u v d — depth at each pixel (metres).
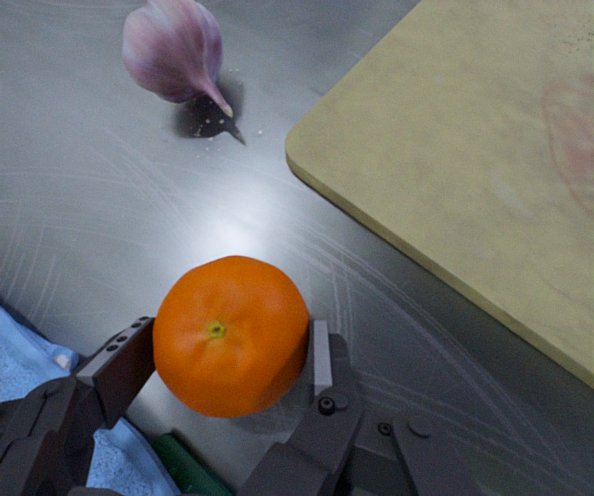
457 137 0.158
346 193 0.152
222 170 0.177
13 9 0.236
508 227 0.141
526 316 0.128
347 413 0.071
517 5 0.185
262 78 0.197
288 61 0.201
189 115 0.191
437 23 0.184
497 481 0.122
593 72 0.165
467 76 0.170
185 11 0.146
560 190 0.145
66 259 0.165
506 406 0.130
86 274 0.162
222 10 0.220
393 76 0.173
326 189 0.158
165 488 0.120
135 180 0.178
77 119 0.196
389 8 0.210
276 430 0.133
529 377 0.133
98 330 0.152
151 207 0.172
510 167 0.150
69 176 0.182
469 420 0.129
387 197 0.149
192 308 0.099
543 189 0.146
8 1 0.239
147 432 0.136
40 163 0.187
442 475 0.057
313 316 0.147
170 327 0.098
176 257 0.161
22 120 0.199
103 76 0.207
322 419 0.070
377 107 0.167
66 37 0.222
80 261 0.164
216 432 0.134
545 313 0.128
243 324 0.098
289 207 0.167
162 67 0.152
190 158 0.181
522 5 0.184
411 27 0.184
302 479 0.052
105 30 0.221
